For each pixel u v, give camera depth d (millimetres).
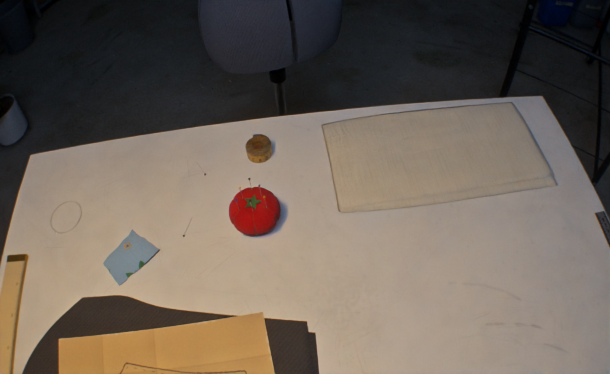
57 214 608
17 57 2511
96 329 497
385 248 558
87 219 601
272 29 846
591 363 438
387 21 2419
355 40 2307
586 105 1986
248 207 556
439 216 583
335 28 942
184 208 607
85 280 542
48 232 589
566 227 559
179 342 488
